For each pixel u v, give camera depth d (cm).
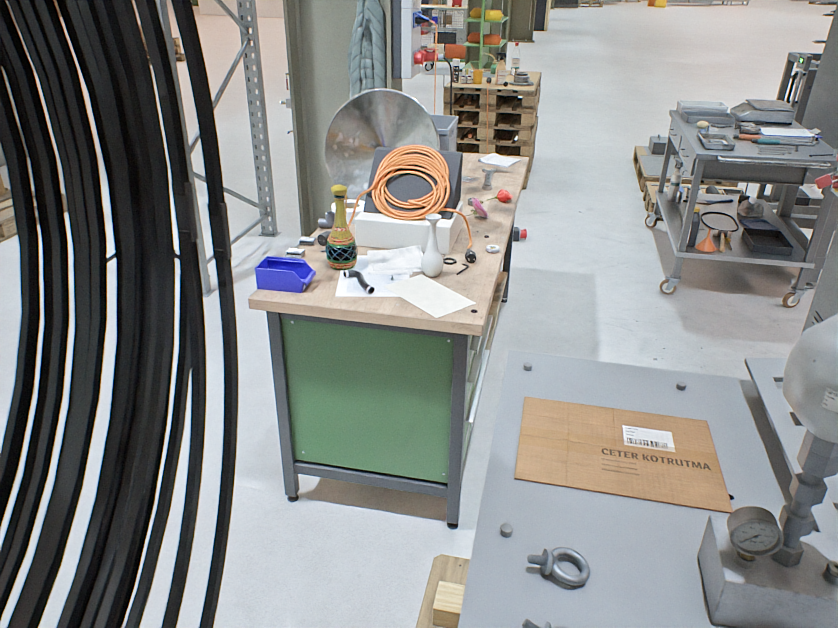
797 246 412.3
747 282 436.0
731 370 340.3
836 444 66.3
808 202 528.5
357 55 402.6
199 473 99.3
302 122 438.7
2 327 367.6
